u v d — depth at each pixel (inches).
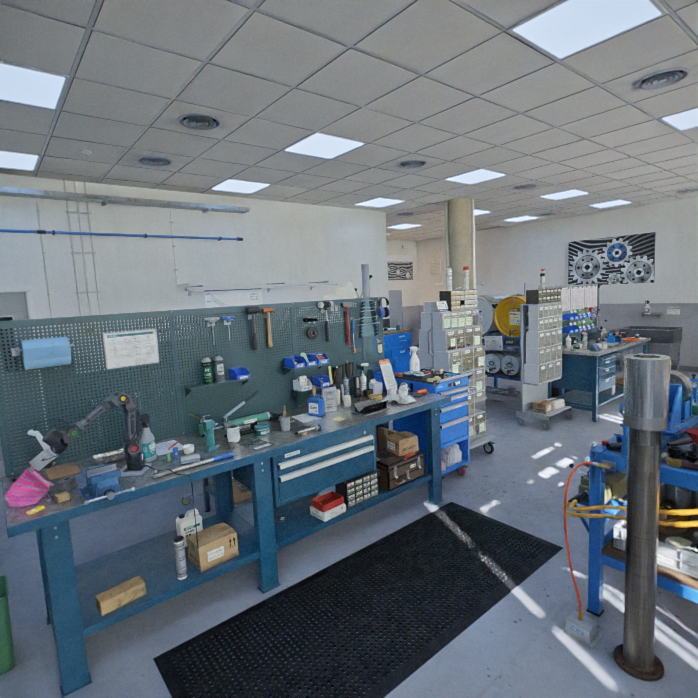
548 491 154.47
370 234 308.99
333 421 127.27
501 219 383.39
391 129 153.22
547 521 135.25
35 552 132.27
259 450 106.53
